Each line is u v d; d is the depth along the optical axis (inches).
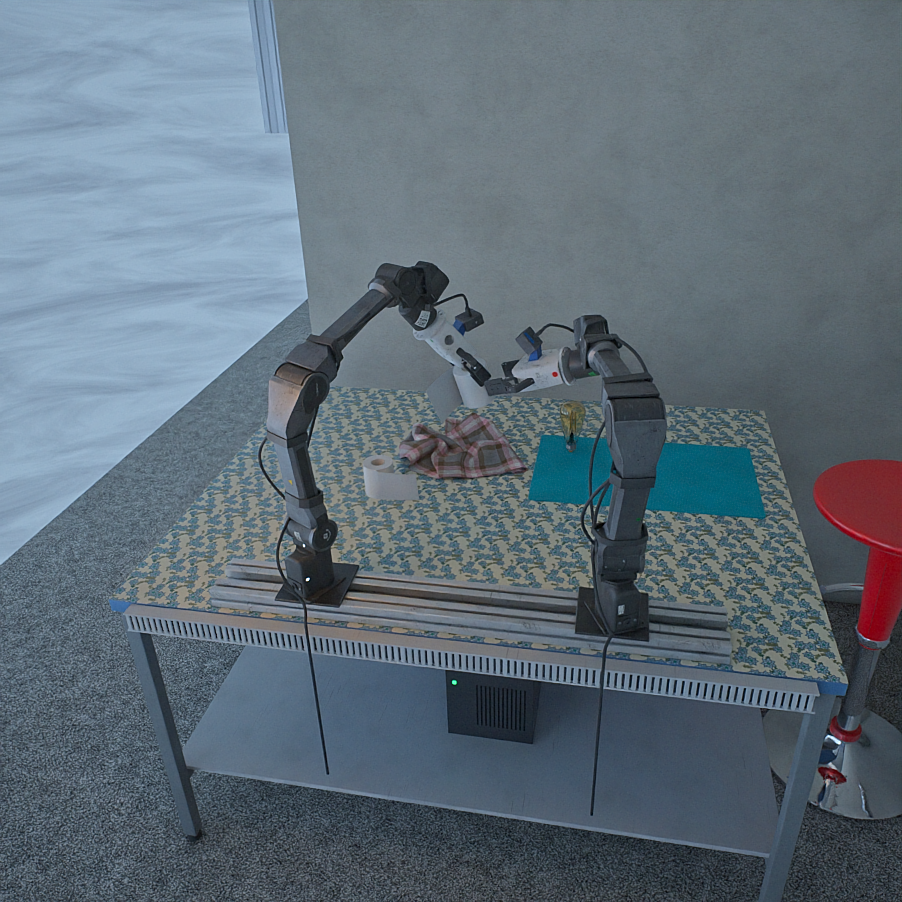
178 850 76.52
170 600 62.76
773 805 68.56
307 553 58.70
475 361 61.57
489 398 65.81
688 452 80.59
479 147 87.49
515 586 60.54
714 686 54.12
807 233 84.65
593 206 87.90
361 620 59.58
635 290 91.27
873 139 79.33
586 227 89.11
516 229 90.84
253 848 76.48
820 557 102.34
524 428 86.47
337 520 71.92
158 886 73.42
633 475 48.13
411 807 79.91
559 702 79.33
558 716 77.77
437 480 77.50
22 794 82.55
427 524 70.96
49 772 84.87
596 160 85.62
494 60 83.12
